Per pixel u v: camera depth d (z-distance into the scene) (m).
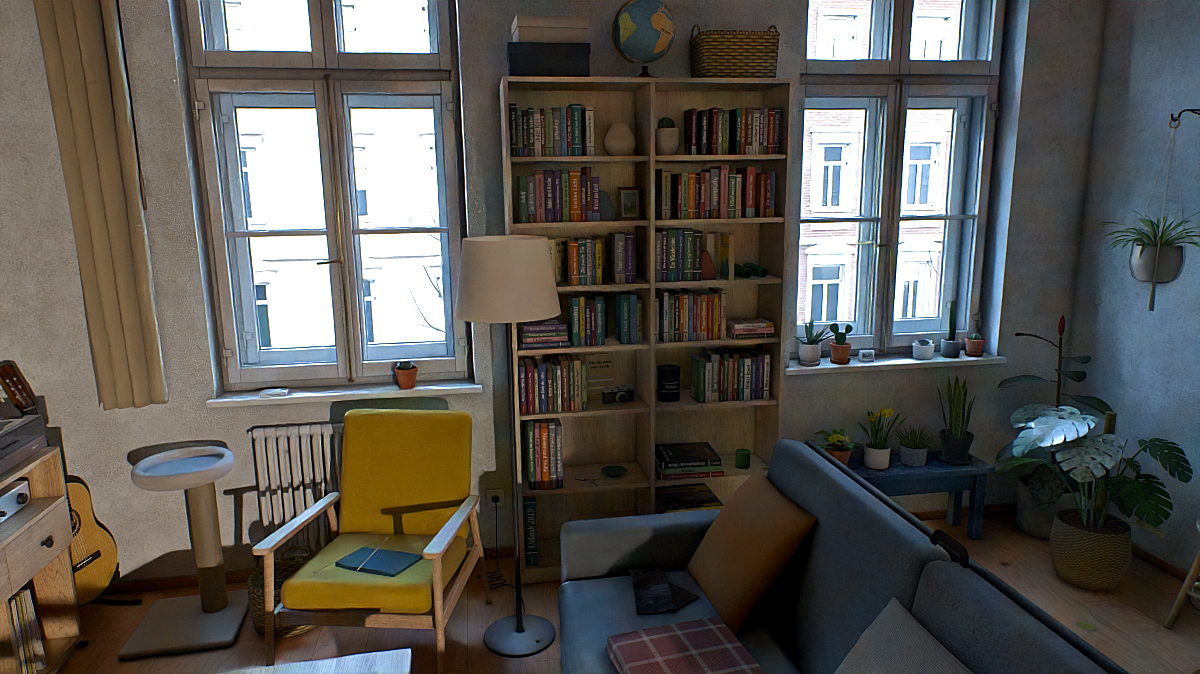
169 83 3.029
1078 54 3.620
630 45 3.048
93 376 3.187
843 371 3.691
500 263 2.546
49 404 3.180
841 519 2.092
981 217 3.826
